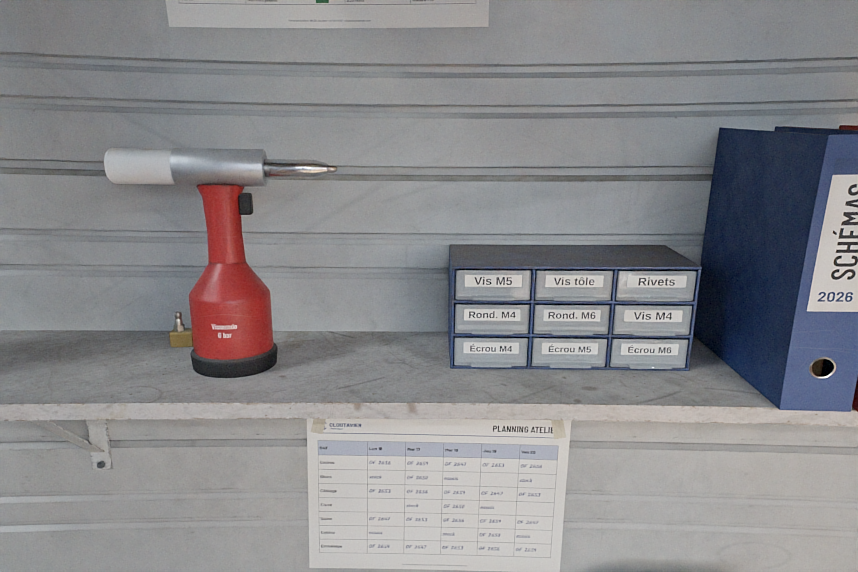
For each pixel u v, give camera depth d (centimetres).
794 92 101.6
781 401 84.4
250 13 98.4
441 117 102.5
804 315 81.3
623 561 124.5
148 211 106.5
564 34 99.2
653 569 124.9
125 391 88.7
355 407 85.5
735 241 96.5
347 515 122.0
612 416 85.8
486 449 118.3
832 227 78.3
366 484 120.2
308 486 120.3
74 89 101.6
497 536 123.2
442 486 120.4
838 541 122.9
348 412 85.7
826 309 81.0
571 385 91.0
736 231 96.3
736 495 121.4
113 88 101.5
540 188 105.4
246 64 101.1
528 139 103.3
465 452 118.4
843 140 75.6
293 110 102.8
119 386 90.3
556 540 123.3
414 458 118.8
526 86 101.2
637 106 102.7
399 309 111.0
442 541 123.5
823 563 124.2
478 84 101.1
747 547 123.5
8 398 87.0
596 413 85.7
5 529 122.8
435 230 107.3
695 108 102.8
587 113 102.8
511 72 101.3
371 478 119.9
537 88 101.2
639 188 105.4
